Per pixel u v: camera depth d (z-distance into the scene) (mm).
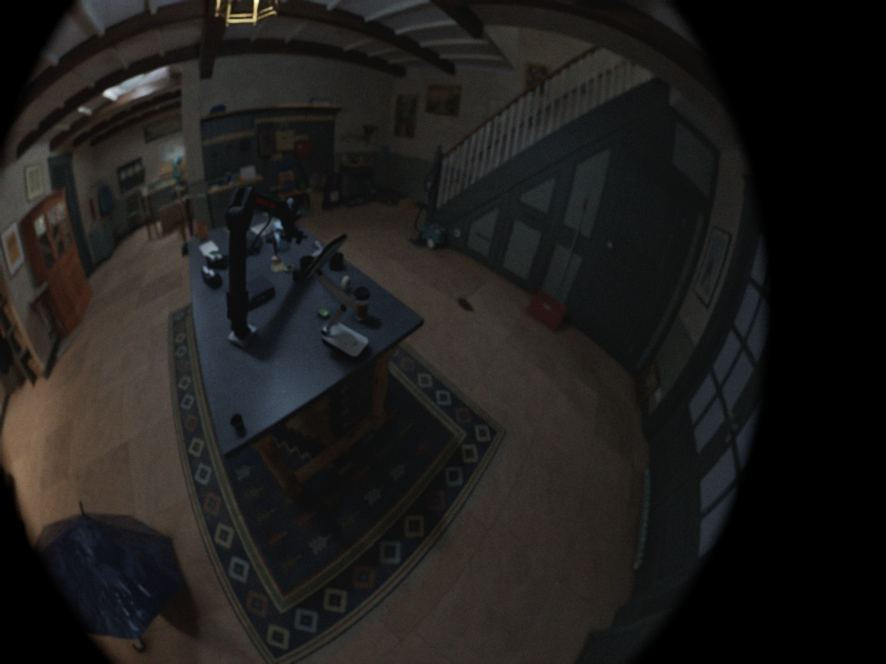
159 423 1126
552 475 1096
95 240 2479
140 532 464
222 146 2756
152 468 883
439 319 2247
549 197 2148
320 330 868
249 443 539
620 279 1661
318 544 874
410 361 1835
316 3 1421
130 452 874
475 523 965
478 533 919
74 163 1346
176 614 321
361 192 5181
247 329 787
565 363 1859
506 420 1453
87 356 1231
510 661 299
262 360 737
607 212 1597
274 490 1046
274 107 2902
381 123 4622
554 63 1843
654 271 1238
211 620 403
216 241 1425
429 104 3867
